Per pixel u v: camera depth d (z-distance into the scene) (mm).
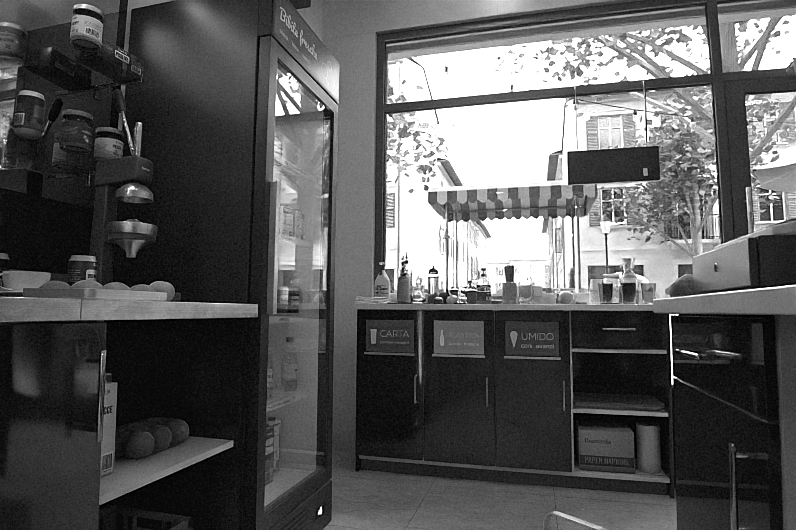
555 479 2554
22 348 833
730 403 984
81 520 933
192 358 1549
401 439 2718
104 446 1137
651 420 2735
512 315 2627
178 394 1550
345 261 3321
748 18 3167
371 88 3387
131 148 1520
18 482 818
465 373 2662
